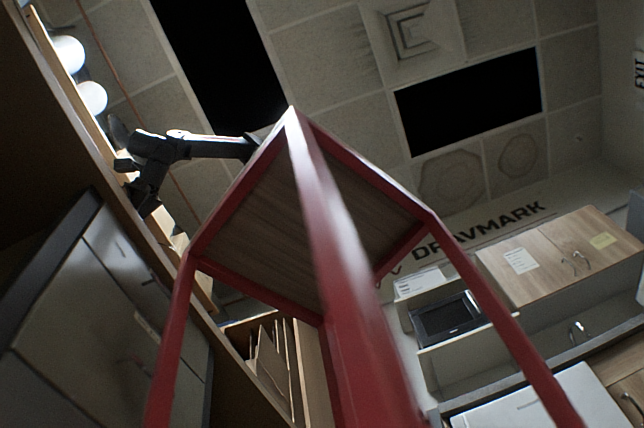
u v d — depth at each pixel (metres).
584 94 2.640
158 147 0.886
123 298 0.661
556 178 2.994
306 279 0.893
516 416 1.153
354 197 0.795
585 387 1.119
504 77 2.528
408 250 0.846
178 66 2.299
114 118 2.081
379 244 0.862
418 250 2.934
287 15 2.221
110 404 0.515
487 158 2.865
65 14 2.036
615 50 2.314
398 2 2.249
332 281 0.281
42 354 0.431
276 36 2.283
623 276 1.846
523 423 1.122
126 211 0.744
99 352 0.541
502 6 2.267
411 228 0.849
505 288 1.972
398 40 2.369
